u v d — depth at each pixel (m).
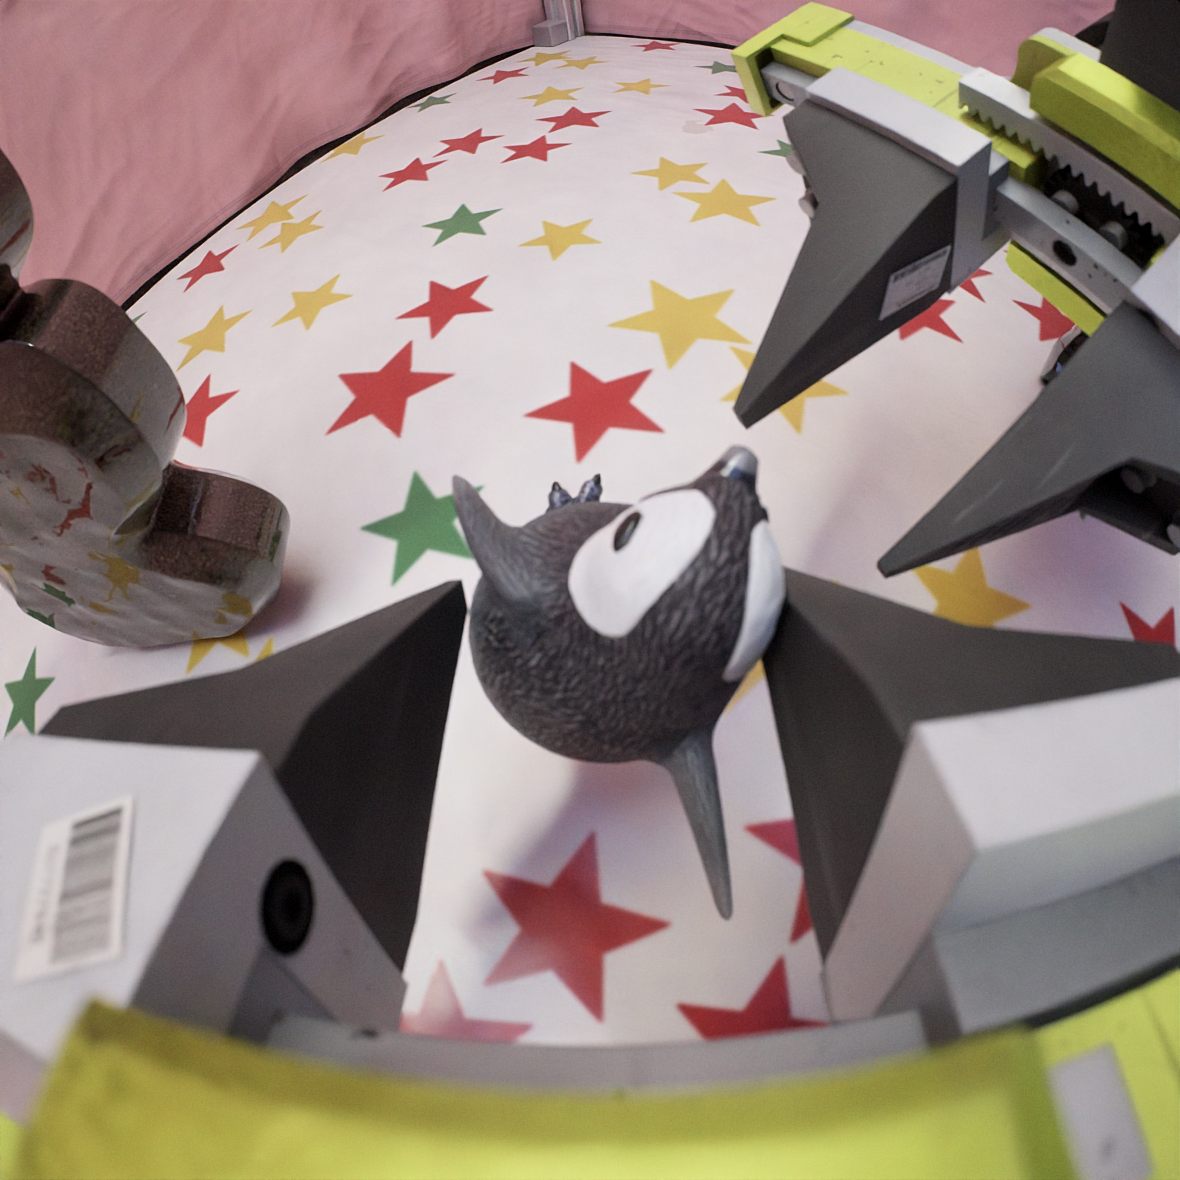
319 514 0.223
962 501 0.080
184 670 0.201
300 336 0.277
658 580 0.063
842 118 0.085
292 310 0.290
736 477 0.071
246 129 0.338
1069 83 0.054
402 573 0.207
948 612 0.178
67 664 0.210
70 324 0.088
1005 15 0.258
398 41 0.395
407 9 0.370
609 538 0.070
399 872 0.064
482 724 0.181
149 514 0.135
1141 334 0.060
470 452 0.226
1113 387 0.063
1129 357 0.061
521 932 0.154
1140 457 0.062
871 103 0.080
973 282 0.247
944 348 0.228
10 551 0.126
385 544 0.213
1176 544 0.074
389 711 0.067
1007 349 0.225
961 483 0.080
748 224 0.277
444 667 0.089
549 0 0.443
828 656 0.057
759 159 0.311
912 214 0.079
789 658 0.073
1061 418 0.069
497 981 0.148
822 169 0.088
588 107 0.373
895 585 0.185
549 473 0.218
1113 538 0.181
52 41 0.168
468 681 0.187
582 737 0.084
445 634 0.090
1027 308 0.237
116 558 0.139
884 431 0.211
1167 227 0.058
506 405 0.235
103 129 0.245
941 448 0.205
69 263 0.289
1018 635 0.052
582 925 0.153
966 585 0.181
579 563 0.076
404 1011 0.146
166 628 0.183
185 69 0.261
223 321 0.299
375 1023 0.051
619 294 0.258
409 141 0.382
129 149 0.271
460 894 0.160
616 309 0.254
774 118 0.343
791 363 0.097
